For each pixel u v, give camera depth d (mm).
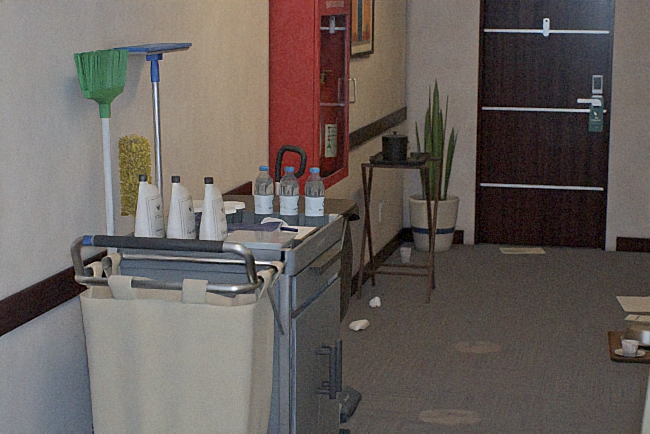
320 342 4274
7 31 3622
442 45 9771
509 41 9699
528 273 8927
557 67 9656
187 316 3596
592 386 6372
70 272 4059
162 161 4854
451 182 9900
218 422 3646
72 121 4064
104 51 4044
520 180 9825
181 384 3624
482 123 9822
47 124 3893
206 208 3963
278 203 4789
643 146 9583
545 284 8594
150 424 3673
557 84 9673
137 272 4000
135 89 4564
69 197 4066
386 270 8987
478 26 9699
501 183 9856
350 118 8018
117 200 4446
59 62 3956
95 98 3966
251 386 3676
